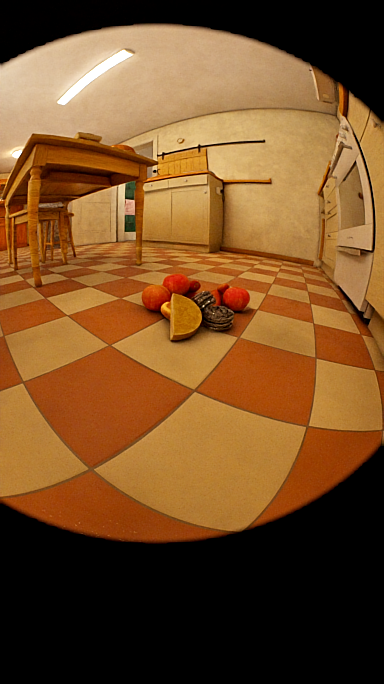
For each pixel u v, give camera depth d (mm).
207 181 1661
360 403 104
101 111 1523
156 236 2326
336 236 755
